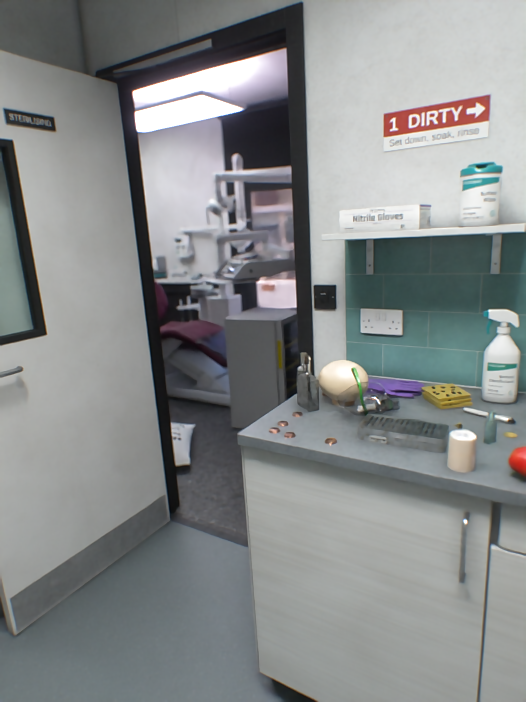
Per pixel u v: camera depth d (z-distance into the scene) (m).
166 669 1.613
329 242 1.635
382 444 1.142
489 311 1.319
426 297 1.503
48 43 1.855
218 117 5.210
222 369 4.313
